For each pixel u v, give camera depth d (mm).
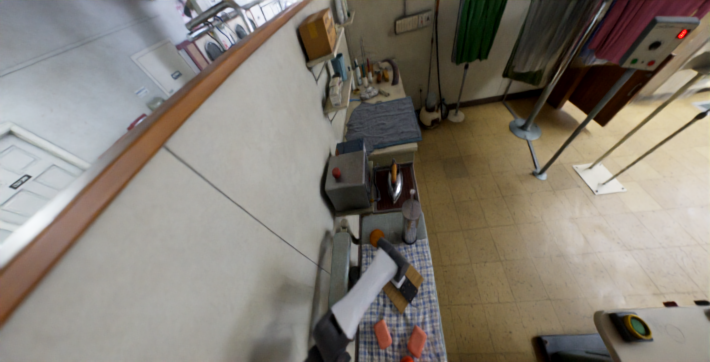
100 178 191
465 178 1980
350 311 339
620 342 572
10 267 132
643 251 1192
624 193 1434
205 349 304
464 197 1862
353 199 977
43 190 1941
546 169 1669
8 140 1722
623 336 570
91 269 183
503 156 1998
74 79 2193
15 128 1735
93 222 184
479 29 1654
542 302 1227
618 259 1215
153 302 238
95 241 188
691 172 1359
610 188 1483
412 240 842
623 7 1097
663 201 1314
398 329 700
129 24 2802
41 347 146
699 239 1124
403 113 1472
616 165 1582
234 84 424
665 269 1103
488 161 2017
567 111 2099
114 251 204
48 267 151
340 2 1436
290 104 699
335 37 960
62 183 2093
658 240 1196
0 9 1655
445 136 2409
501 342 1181
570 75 1918
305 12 899
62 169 2103
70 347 163
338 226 1208
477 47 1782
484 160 2039
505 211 1663
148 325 230
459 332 1283
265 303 473
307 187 802
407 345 648
